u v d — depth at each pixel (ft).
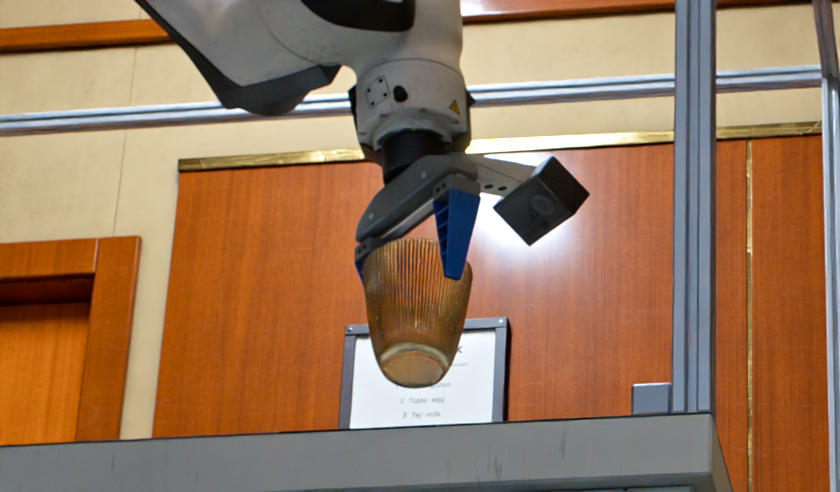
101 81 12.612
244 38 6.131
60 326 12.228
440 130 6.139
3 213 12.340
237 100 6.267
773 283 11.621
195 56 6.241
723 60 12.240
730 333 11.535
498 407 11.446
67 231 12.252
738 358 11.475
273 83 6.199
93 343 11.902
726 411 11.367
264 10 6.053
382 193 6.163
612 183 11.951
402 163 6.084
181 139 12.406
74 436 11.961
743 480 11.212
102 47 12.702
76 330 12.208
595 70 12.300
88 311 12.248
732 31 12.306
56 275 12.097
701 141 3.962
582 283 11.737
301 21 6.007
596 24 12.416
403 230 6.169
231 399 11.687
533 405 11.493
